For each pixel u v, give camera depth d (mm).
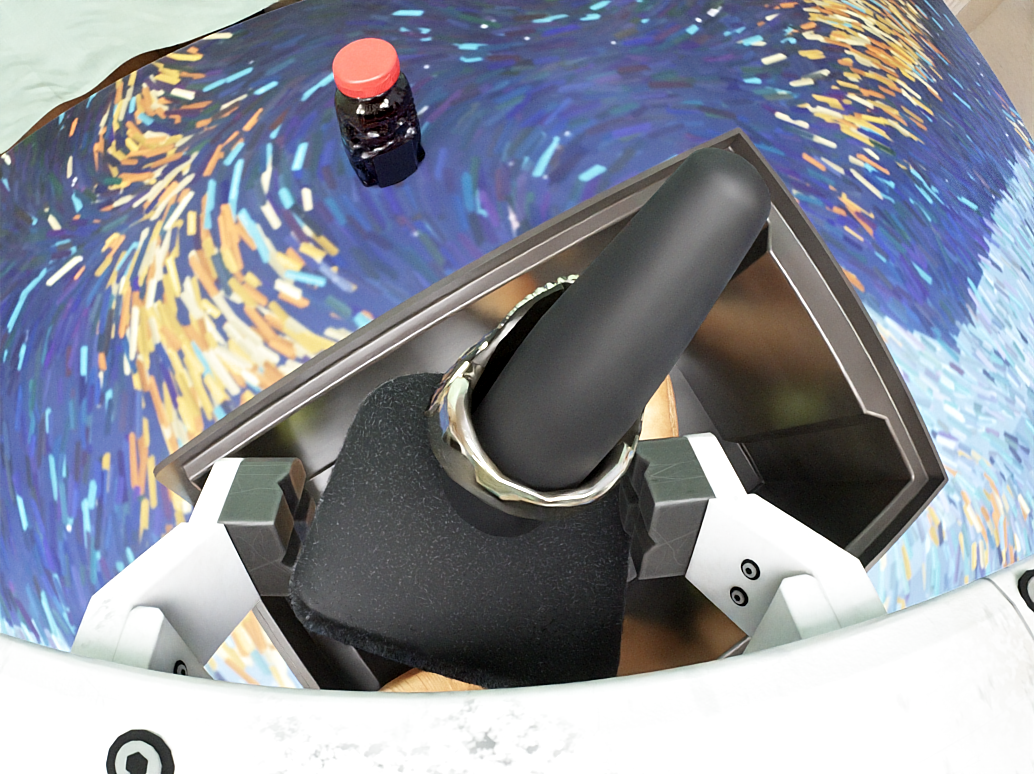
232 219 408
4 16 253
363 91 304
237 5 419
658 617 298
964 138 494
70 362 380
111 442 374
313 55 437
